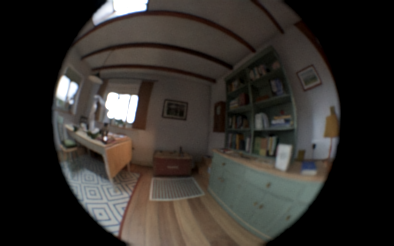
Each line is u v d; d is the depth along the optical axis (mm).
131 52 1043
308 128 272
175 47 1096
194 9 433
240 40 770
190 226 332
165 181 1205
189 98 2225
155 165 1336
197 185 1215
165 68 1698
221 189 789
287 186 171
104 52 664
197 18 541
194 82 2333
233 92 1244
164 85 2028
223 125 1641
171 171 1429
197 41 1013
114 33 412
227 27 664
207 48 1150
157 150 1747
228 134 1267
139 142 1662
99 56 662
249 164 551
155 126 1851
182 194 922
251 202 366
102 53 649
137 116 1626
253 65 898
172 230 240
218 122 1904
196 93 2312
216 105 1846
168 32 806
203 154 2072
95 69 900
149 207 495
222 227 288
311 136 220
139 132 1694
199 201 791
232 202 547
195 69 1796
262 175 410
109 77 1419
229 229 236
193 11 466
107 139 630
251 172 518
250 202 375
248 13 316
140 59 1322
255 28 507
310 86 215
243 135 1100
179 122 2063
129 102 1844
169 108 2005
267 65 753
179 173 1476
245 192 484
